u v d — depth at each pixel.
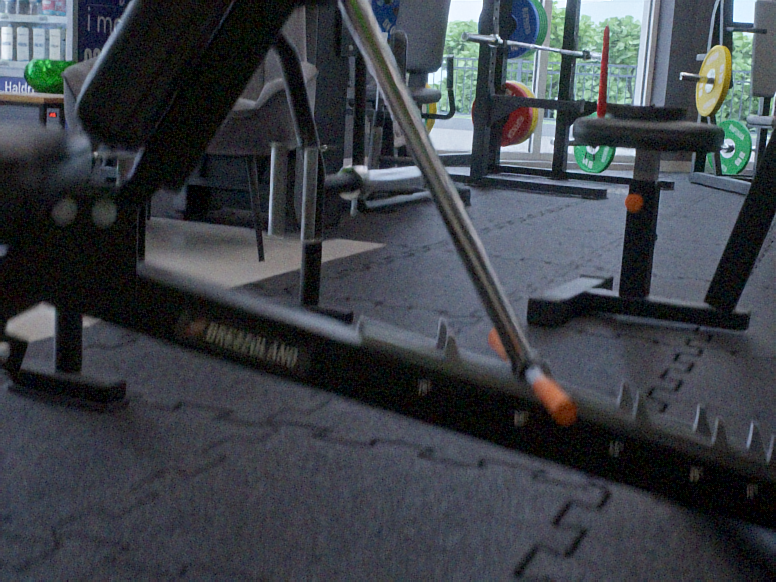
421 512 1.361
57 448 1.513
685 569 1.239
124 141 0.927
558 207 5.395
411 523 1.324
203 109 1.015
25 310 1.023
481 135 6.331
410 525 1.318
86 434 1.579
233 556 1.202
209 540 1.240
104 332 2.210
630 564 1.244
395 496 1.410
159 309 1.034
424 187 5.248
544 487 1.475
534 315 2.529
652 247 2.641
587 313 2.716
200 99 1.013
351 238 3.822
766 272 3.605
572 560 1.245
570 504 1.419
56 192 0.960
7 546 1.193
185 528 1.269
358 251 3.525
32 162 0.895
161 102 0.945
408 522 1.327
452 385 1.079
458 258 3.504
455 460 1.563
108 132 0.918
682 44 8.906
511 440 1.096
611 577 1.207
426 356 1.079
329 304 2.634
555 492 1.459
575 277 3.265
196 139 1.019
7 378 1.840
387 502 1.387
